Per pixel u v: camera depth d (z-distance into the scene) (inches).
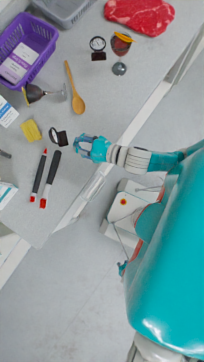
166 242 15.36
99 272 62.97
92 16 30.45
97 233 63.84
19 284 63.01
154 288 14.83
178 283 14.62
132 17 29.60
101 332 61.62
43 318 62.15
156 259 15.44
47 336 61.72
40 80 29.78
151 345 15.59
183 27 30.12
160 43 29.95
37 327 61.96
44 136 29.14
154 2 29.78
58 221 28.30
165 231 15.86
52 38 27.11
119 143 33.91
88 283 62.77
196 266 14.67
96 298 62.40
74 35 30.24
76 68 29.83
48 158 28.91
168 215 16.43
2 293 62.86
